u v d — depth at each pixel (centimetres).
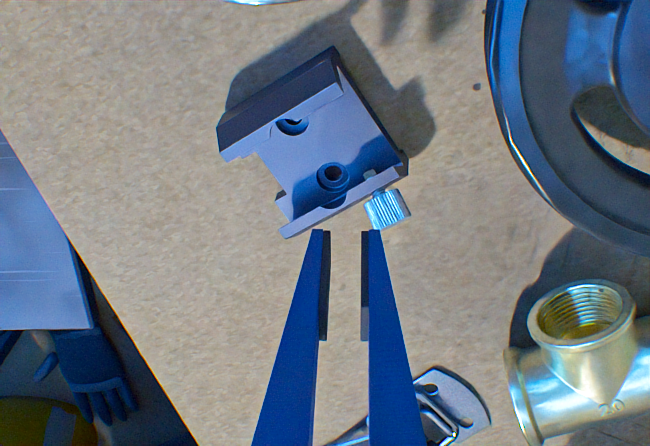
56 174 29.3
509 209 28.5
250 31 26.3
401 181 28.3
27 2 26.5
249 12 26.1
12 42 27.2
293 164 27.2
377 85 26.8
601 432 32.7
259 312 31.4
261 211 29.3
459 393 32.1
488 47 22.3
